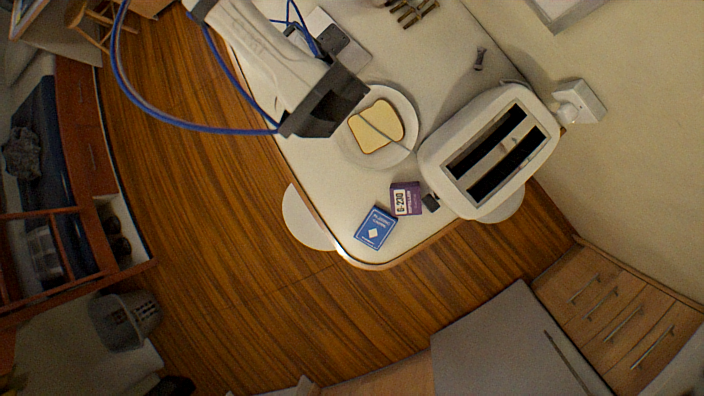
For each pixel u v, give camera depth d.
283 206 0.757
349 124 0.599
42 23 0.937
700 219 0.255
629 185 0.435
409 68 0.671
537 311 0.644
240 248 0.990
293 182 0.550
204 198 1.089
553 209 1.073
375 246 0.483
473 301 0.892
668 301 0.346
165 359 0.535
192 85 1.348
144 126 1.226
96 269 0.516
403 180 0.563
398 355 0.752
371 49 0.691
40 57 0.931
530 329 0.572
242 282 0.902
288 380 0.624
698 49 0.210
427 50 0.688
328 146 0.595
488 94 0.519
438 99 0.639
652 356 0.225
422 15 0.716
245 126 1.268
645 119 0.329
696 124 0.237
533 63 0.575
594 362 0.316
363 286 0.941
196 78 1.366
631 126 0.366
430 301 0.903
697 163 0.248
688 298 0.305
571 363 0.343
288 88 0.266
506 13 0.566
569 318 0.544
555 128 0.431
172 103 1.298
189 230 0.998
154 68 1.382
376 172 0.571
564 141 0.631
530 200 1.103
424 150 0.489
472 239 1.039
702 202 0.247
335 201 0.541
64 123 0.851
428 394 0.450
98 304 0.514
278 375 0.635
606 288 0.570
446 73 0.664
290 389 0.578
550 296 0.710
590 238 0.837
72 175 0.728
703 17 0.193
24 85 0.826
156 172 1.118
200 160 1.176
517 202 0.813
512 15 0.548
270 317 0.823
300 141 0.598
